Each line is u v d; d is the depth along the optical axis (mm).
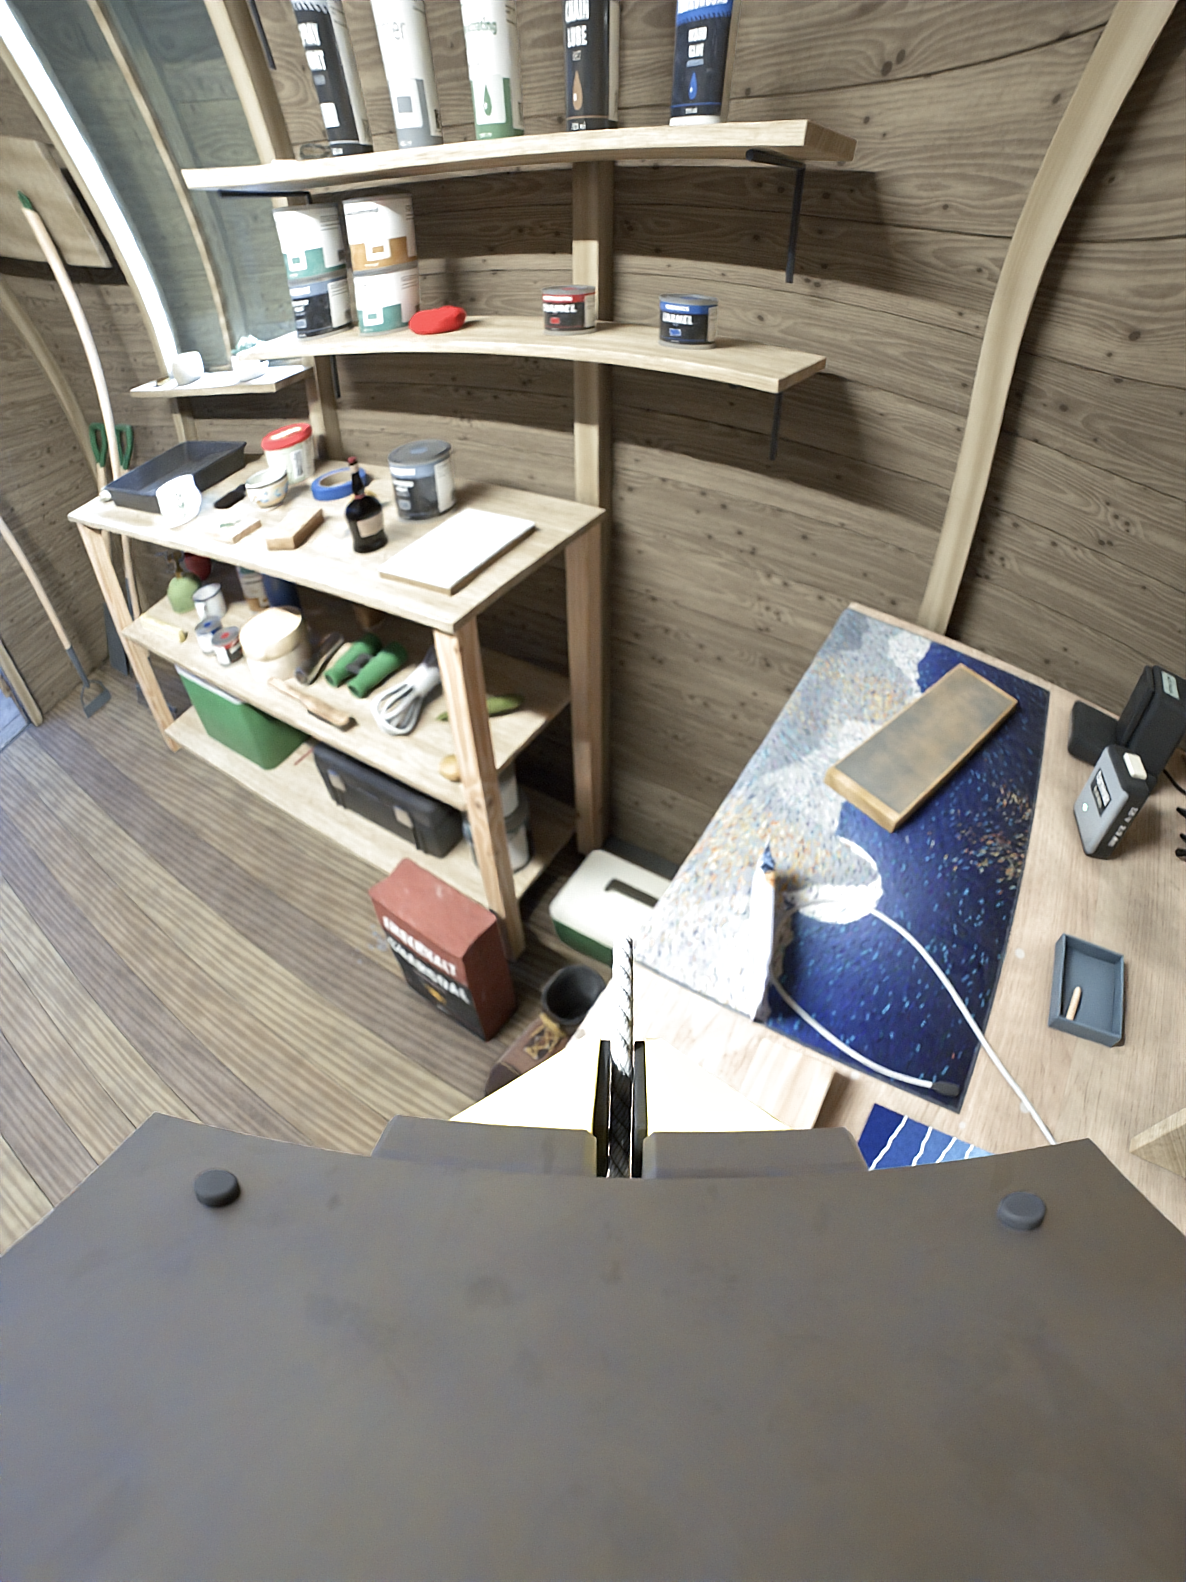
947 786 785
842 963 641
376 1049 1492
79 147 1160
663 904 682
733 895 691
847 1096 559
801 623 1185
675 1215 75
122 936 1649
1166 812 763
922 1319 55
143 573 2405
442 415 1248
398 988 1592
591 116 605
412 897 1324
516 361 1090
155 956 1616
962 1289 58
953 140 589
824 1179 80
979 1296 56
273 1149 81
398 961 1503
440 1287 61
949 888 693
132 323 1454
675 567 1242
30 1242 56
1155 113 533
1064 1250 60
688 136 531
